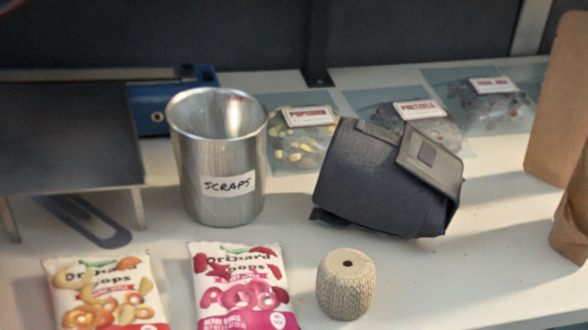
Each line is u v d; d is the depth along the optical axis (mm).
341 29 1014
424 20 1047
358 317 694
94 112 770
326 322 685
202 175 710
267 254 711
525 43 1129
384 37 1044
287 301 669
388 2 1009
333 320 688
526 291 750
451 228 811
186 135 680
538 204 864
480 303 729
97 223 745
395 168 718
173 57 965
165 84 841
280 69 1025
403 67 1068
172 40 949
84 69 843
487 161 917
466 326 703
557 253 801
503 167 912
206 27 951
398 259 763
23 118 745
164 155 842
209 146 683
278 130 858
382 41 1047
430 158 739
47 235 723
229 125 769
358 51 1046
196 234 752
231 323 640
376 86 1019
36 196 761
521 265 779
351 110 966
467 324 705
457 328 700
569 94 821
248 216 764
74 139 732
